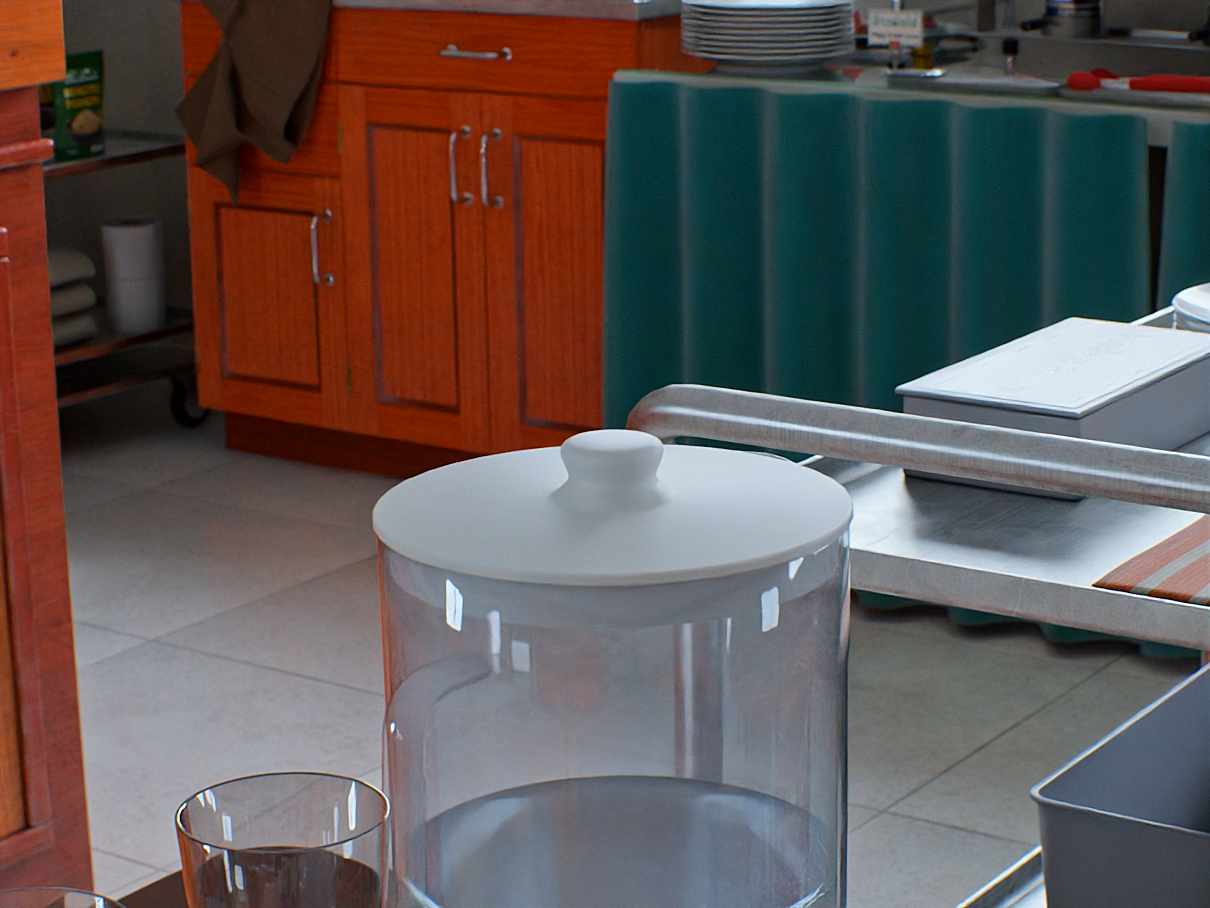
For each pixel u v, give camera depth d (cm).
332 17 449.4
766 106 384.6
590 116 423.5
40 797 263.4
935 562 129.3
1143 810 173.6
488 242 440.5
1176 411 155.4
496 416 447.3
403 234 451.4
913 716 351.4
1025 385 150.5
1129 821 155.8
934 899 294.8
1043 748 339.0
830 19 395.1
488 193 438.3
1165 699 175.6
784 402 125.8
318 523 444.8
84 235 547.2
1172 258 350.5
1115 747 169.5
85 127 484.0
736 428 126.7
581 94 423.5
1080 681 363.2
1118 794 170.3
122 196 554.6
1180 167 347.2
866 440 122.7
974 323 368.4
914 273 376.7
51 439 260.4
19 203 252.8
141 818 321.0
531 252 436.8
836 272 385.6
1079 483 116.9
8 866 262.5
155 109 557.2
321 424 470.4
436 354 452.8
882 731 346.3
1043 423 145.8
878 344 377.9
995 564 134.9
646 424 130.1
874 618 391.5
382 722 352.5
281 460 485.2
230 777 333.9
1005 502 146.0
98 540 437.0
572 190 429.4
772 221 383.8
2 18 243.9
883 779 330.0
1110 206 357.5
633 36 415.6
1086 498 146.5
